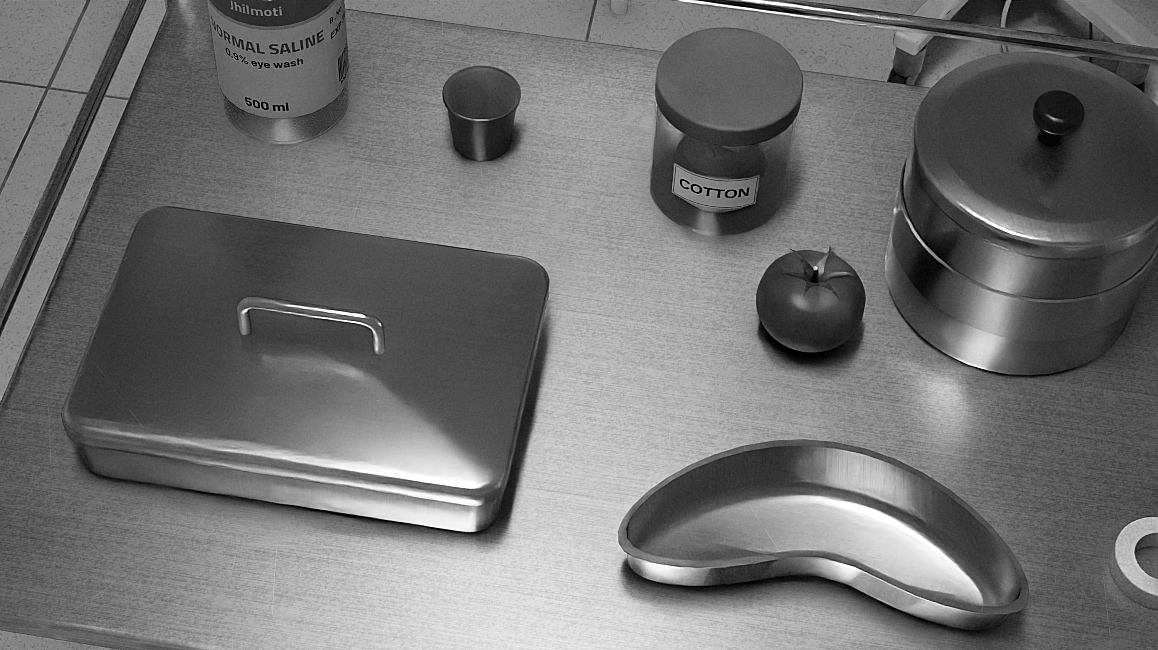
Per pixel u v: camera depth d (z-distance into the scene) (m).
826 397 1.099
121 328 1.051
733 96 1.115
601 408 1.089
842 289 1.087
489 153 1.193
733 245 1.165
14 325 2.155
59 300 1.123
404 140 1.208
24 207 2.259
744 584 1.024
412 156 1.200
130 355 1.041
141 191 1.176
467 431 1.018
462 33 1.267
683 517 1.044
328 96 1.186
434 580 1.019
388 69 1.245
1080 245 1.027
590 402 1.092
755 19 2.490
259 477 1.021
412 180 1.188
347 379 1.036
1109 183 1.049
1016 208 1.037
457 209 1.175
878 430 1.086
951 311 1.090
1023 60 1.106
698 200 1.146
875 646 1.004
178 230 1.095
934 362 1.117
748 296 1.142
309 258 1.085
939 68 2.447
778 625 1.009
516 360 1.047
